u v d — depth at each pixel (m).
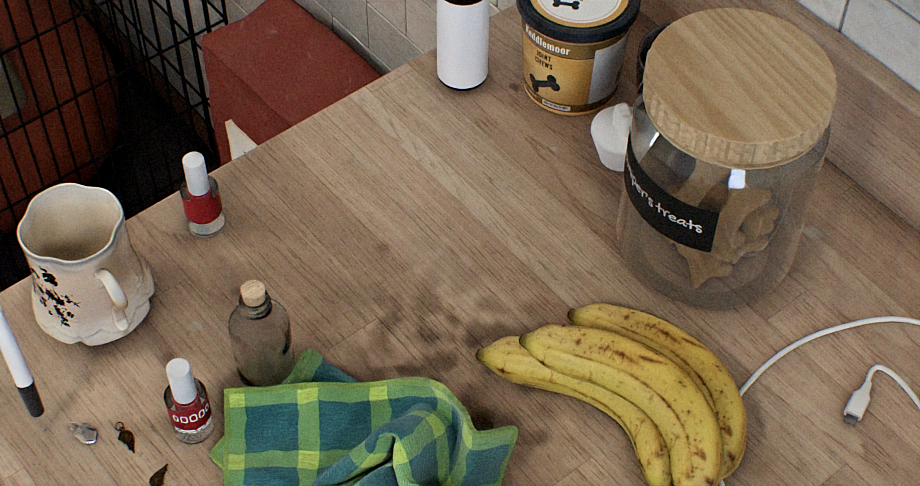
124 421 0.936
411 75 1.133
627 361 0.882
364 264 1.017
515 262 1.019
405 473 0.857
